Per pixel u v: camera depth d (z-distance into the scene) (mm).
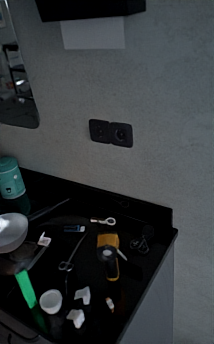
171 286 1172
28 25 942
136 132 927
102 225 1089
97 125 986
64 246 1019
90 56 878
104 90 912
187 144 853
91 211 1166
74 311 778
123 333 758
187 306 1235
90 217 1136
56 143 1158
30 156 1294
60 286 881
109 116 952
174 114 828
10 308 835
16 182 1274
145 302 918
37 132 1186
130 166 1012
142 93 848
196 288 1148
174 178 939
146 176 996
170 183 957
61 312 809
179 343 1413
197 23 683
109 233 819
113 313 790
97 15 690
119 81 868
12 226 1107
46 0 731
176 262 1134
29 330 883
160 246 973
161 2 700
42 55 973
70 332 758
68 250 1001
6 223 1106
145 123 893
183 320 1301
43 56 973
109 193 1112
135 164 996
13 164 1240
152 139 908
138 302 812
